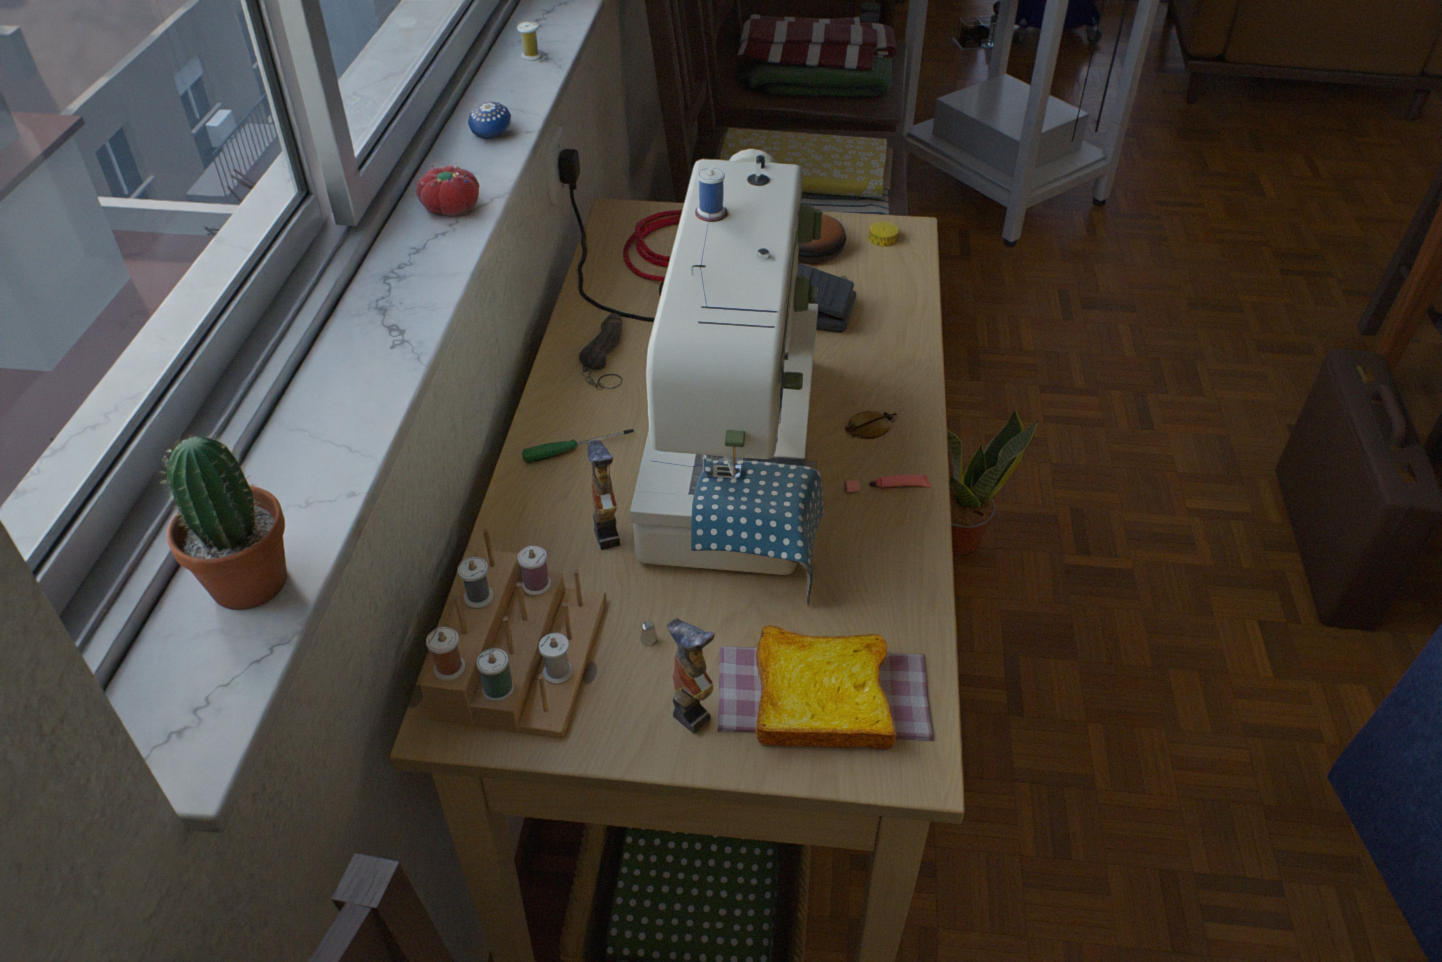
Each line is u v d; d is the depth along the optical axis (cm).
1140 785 188.9
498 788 113.5
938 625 117.9
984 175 303.6
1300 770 191.0
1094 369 267.9
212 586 86.5
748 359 104.2
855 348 151.3
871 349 151.2
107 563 90.6
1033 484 240.1
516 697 107.2
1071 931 171.2
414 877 126.3
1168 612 215.3
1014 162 299.2
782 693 108.3
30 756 61.1
